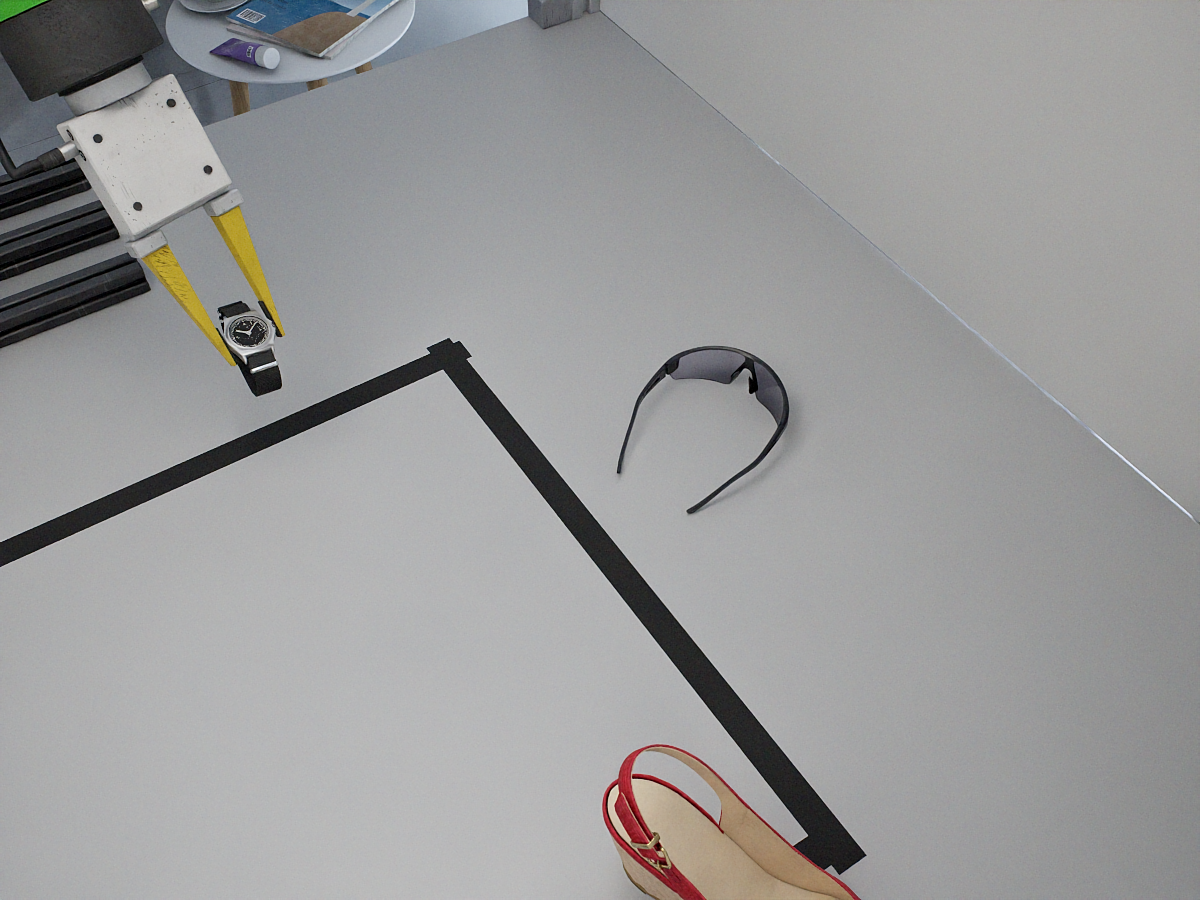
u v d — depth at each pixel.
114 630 0.907
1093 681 0.878
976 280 1.074
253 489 0.991
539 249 1.177
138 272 1.118
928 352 1.088
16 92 2.889
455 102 1.331
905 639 0.901
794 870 0.754
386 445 1.021
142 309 1.125
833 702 0.868
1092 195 0.919
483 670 0.885
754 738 0.850
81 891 0.783
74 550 0.953
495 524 0.968
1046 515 0.973
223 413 1.044
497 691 0.874
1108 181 0.900
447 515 0.974
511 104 1.329
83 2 0.777
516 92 1.343
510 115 1.316
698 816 0.742
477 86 1.350
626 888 0.784
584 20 1.435
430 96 1.338
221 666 0.887
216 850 0.800
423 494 0.988
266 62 1.945
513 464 1.007
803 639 0.901
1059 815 0.815
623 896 0.781
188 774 0.834
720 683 0.878
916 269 1.140
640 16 1.374
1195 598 0.923
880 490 0.989
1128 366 0.962
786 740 0.849
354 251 1.176
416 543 0.957
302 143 1.285
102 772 0.835
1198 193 0.837
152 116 0.844
